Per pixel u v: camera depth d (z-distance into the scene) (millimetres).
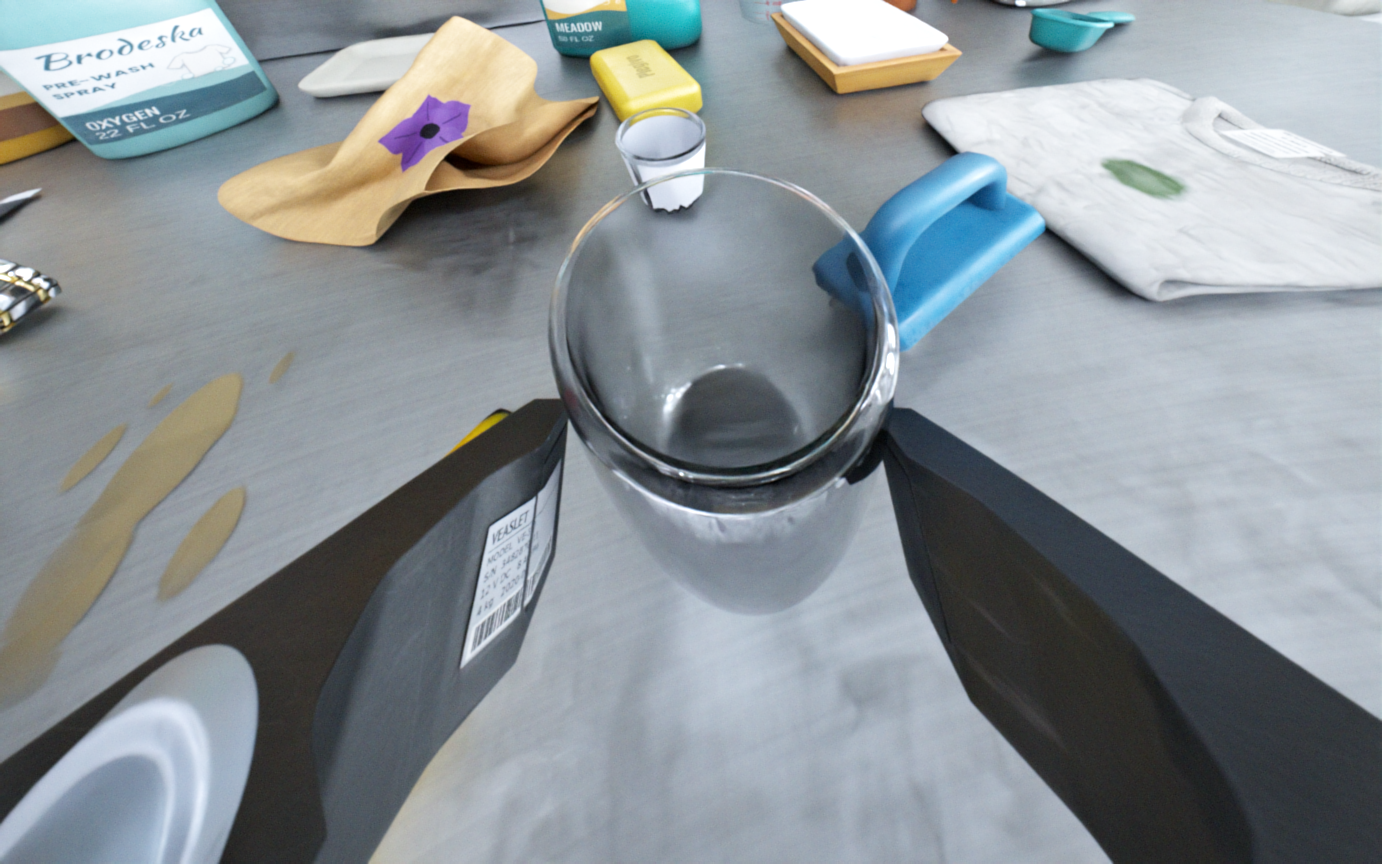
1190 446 167
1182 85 339
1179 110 306
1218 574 146
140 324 241
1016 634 81
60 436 204
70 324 247
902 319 172
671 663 136
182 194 325
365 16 521
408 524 82
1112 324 197
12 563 175
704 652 137
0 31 319
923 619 139
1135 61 372
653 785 126
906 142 303
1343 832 56
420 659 78
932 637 137
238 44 398
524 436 103
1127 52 385
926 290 180
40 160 385
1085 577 74
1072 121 298
